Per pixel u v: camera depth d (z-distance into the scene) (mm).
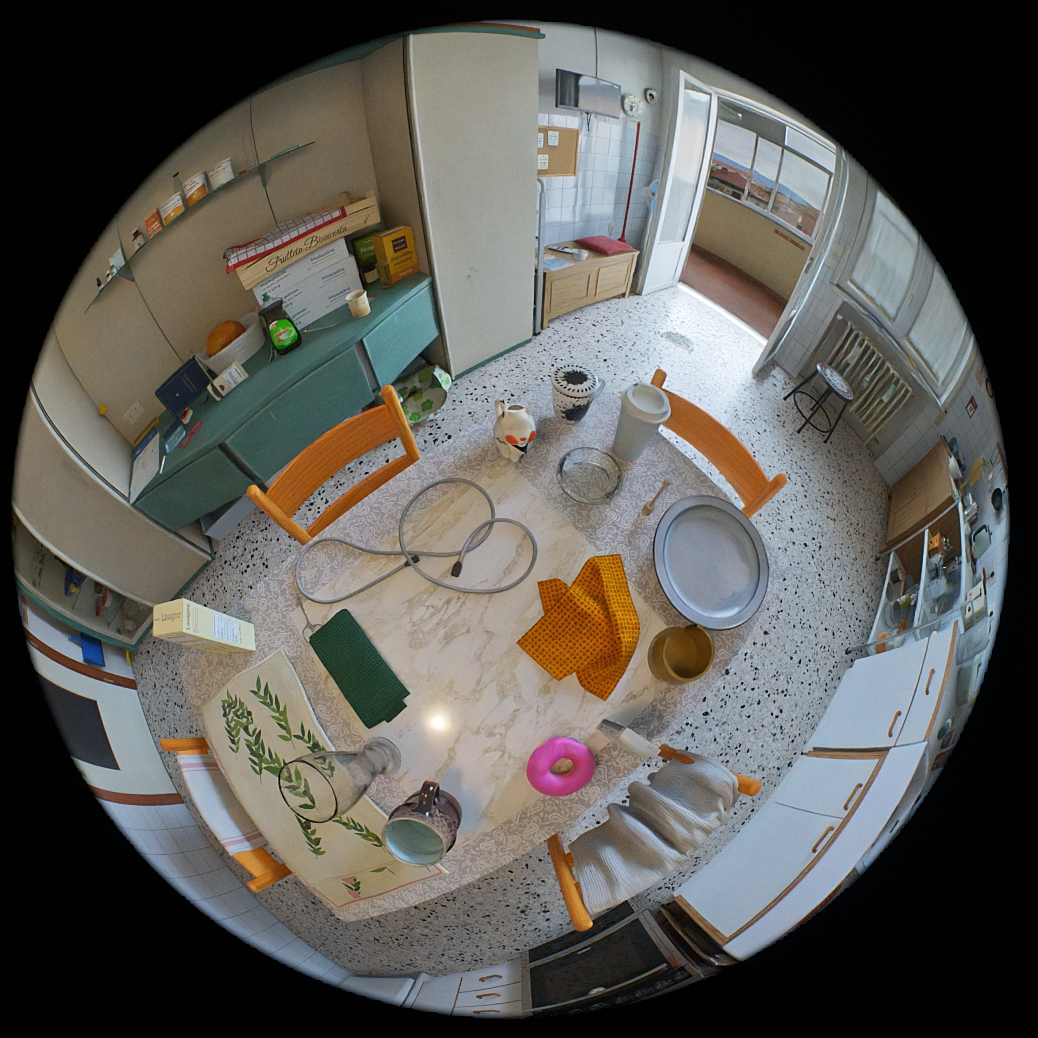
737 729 1054
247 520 1497
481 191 972
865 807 288
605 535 615
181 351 889
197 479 941
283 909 526
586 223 1854
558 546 606
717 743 1039
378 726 472
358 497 829
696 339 2093
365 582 579
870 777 392
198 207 445
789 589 1304
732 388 1873
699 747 1042
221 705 452
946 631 406
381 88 384
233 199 552
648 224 1924
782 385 1939
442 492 656
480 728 476
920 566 998
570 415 674
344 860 338
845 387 1365
